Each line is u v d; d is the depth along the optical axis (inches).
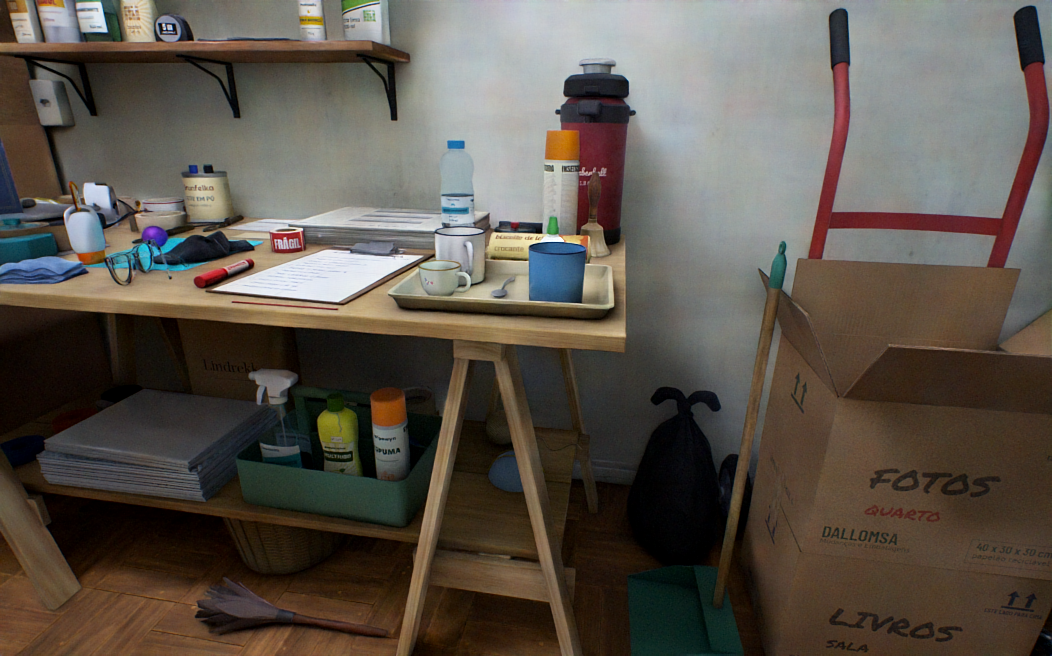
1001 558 34.31
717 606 42.99
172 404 50.02
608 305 27.43
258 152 56.37
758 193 49.79
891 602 36.76
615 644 43.02
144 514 56.38
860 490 34.14
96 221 37.00
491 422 50.30
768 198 49.80
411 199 55.39
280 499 41.62
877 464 33.37
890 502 34.11
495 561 38.46
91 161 59.91
